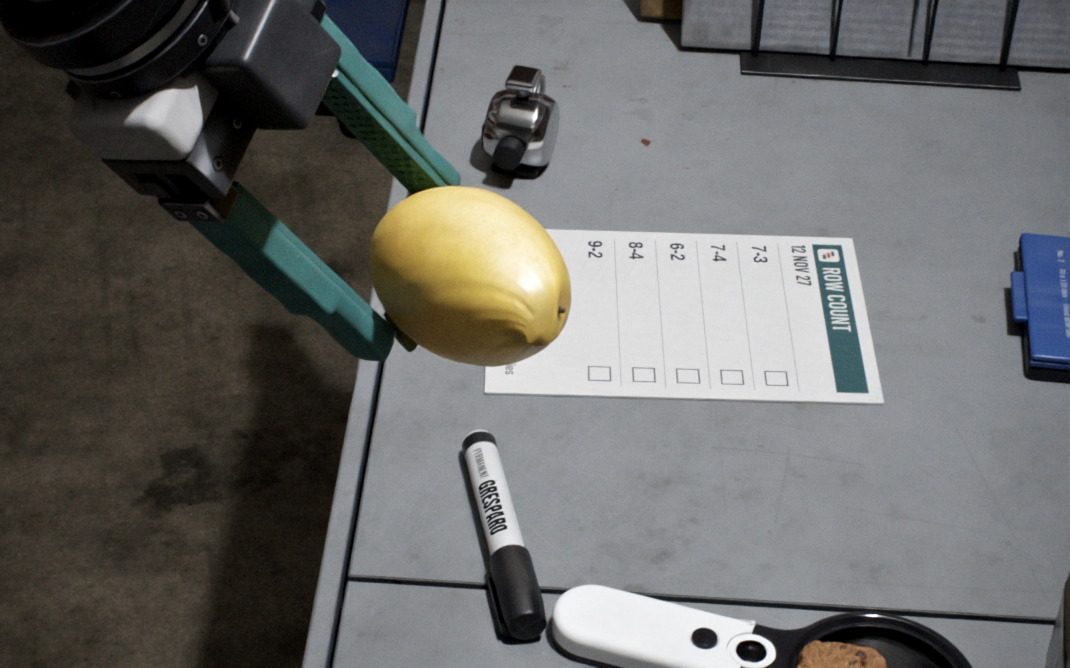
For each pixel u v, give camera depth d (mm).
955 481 1104
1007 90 1401
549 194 1290
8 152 2897
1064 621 940
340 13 2954
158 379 2542
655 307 1204
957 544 1068
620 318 1195
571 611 1000
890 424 1137
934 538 1070
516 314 694
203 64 653
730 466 1106
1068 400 1158
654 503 1083
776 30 1410
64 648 2205
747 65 1407
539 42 1425
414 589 1029
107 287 2675
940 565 1056
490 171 1306
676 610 1003
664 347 1177
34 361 2559
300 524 2360
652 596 1034
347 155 2922
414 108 1357
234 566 2306
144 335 2605
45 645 2208
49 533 2334
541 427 1124
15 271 2694
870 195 1301
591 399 1144
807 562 1054
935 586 1044
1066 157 1342
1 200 2810
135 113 649
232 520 2361
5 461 2421
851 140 1348
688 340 1182
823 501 1088
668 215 1277
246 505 2380
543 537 1060
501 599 1007
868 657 967
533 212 1274
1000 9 1397
